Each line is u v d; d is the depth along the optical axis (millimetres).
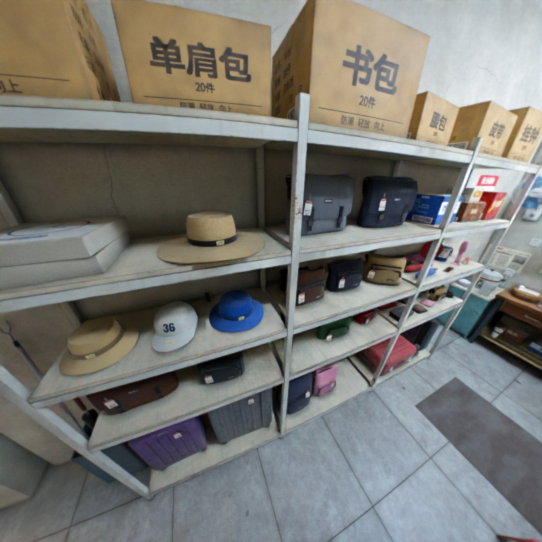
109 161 651
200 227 587
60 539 915
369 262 1152
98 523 980
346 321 1230
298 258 669
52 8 289
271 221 1004
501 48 1061
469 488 1110
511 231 2047
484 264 1459
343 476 1194
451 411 1534
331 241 748
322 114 534
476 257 2308
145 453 961
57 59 317
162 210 788
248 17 614
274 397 1592
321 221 812
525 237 1952
